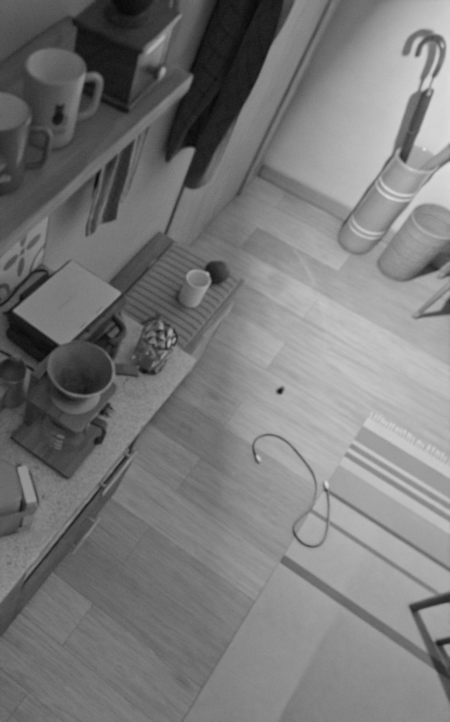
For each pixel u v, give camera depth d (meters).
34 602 1.967
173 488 2.173
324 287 2.641
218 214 2.817
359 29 2.290
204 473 2.206
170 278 2.002
